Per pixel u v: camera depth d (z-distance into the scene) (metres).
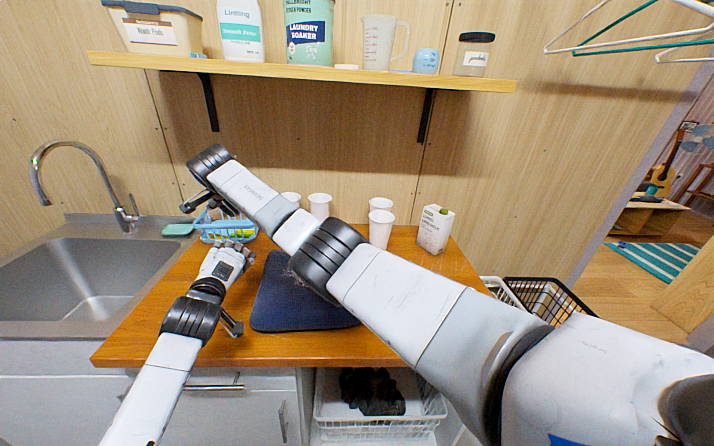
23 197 0.970
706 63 0.835
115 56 0.567
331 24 0.629
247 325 0.614
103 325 0.624
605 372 0.117
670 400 0.103
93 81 0.794
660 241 2.957
